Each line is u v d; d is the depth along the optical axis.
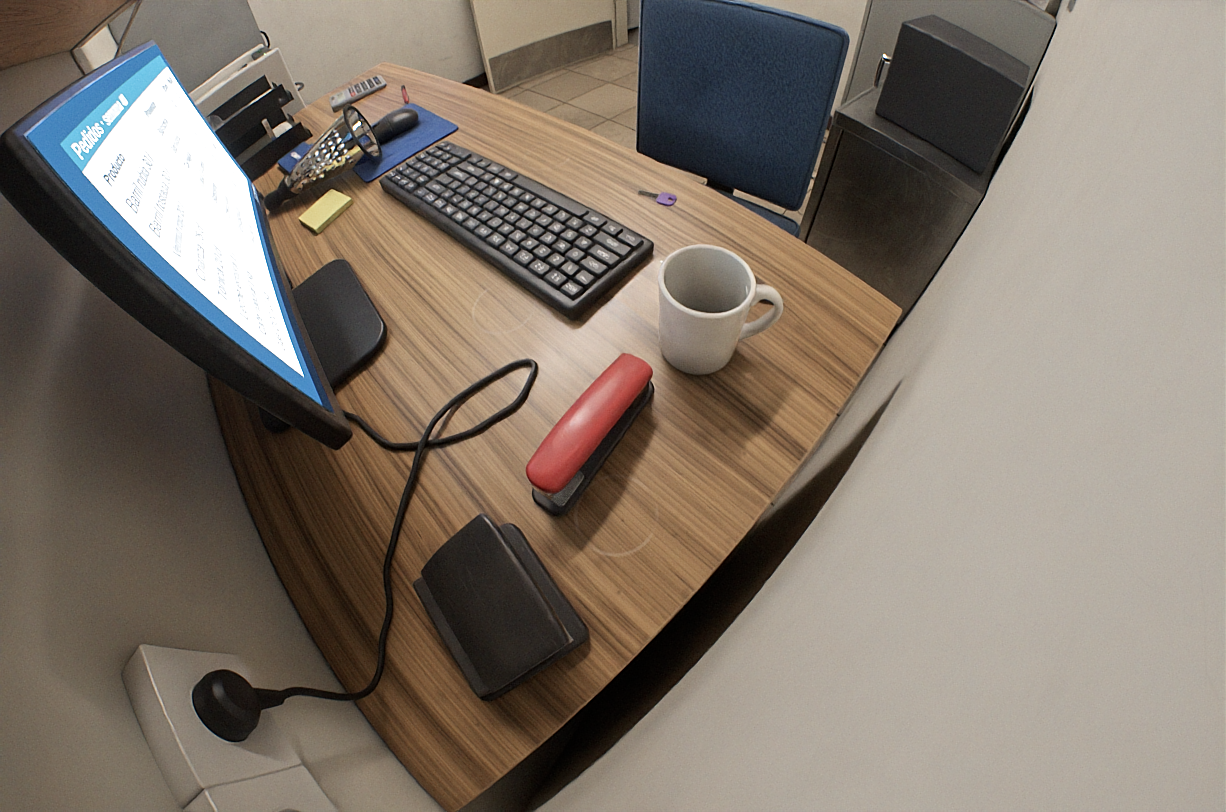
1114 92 0.127
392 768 0.251
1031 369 0.140
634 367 0.380
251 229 0.337
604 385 0.364
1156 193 0.072
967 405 0.201
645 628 0.321
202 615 0.201
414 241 0.533
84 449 0.162
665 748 0.214
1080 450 0.079
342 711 0.265
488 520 0.293
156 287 0.128
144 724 0.088
